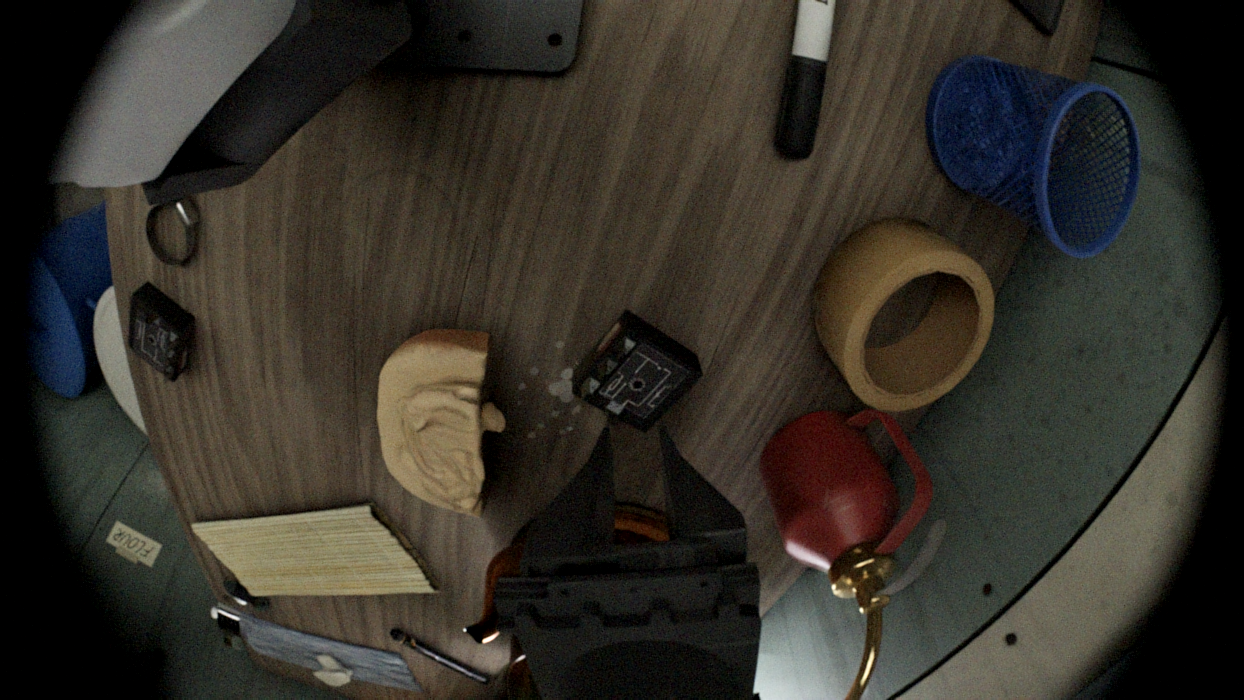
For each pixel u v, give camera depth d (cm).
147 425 31.7
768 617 47.6
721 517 16.7
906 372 29.0
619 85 23.0
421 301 28.1
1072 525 20.3
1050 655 18.2
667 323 29.7
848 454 29.8
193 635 55.6
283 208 24.5
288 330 28.3
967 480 29.7
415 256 26.7
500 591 15.2
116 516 62.8
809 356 31.5
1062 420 23.1
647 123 24.0
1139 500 16.3
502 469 34.8
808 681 38.0
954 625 26.2
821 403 33.5
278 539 37.6
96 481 64.9
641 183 25.6
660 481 36.1
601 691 13.0
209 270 25.7
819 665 37.6
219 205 23.8
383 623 46.2
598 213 26.2
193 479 35.0
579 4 19.9
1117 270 20.4
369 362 29.9
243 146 10.9
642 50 22.1
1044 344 25.6
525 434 33.3
